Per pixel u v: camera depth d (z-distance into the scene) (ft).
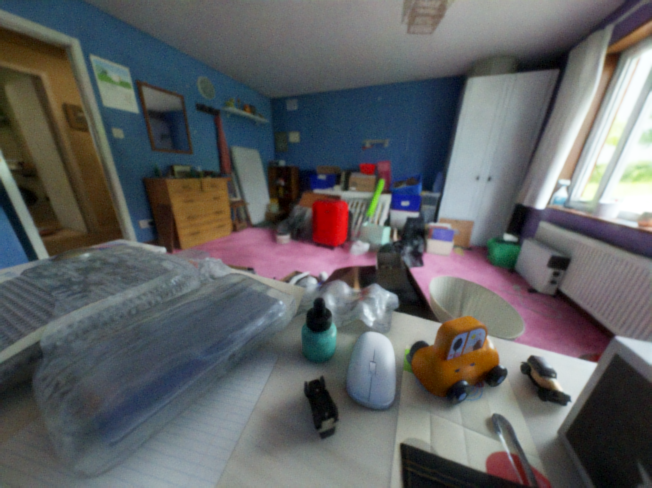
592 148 6.307
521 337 4.356
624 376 0.507
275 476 0.564
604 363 0.558
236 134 11.615
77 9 5.832
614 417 0.515
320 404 0.666
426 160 11.307
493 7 5.751
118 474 0.553
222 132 10.499
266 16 6.405
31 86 8.108
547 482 0.563
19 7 5.003
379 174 10.892
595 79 5.667
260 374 0.845
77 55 5.949
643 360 0.475
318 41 7.572
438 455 0.608
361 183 11.206
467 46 7.545
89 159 9.583
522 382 0.847
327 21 6.544
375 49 7.947
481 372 0.801
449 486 0.547
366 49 7.968
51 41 5.604
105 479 0.543
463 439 0.654
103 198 10.241
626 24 5.202
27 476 0.540
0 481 0.528
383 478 0.566
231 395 0.762
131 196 7.702
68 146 8.906
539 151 7.348
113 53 6.654
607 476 0.509
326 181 12.423
